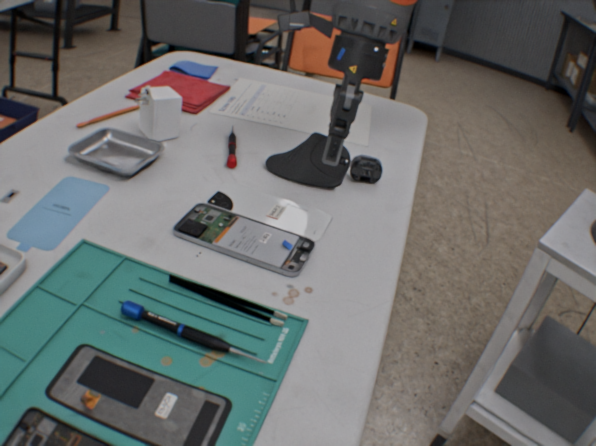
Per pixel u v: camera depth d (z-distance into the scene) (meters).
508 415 1.105
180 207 0.638
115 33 3.921
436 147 2.946
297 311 0.523
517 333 1.380
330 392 0.443
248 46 1.844
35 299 0.457
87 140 0.710
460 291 1.849
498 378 1.204
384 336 0.518
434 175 2.623
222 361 0.445
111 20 3.933
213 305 0.501
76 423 0.359
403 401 1.384
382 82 1.662
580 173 3.141
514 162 3.016
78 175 0.658
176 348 0.449
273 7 5.570
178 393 0.406
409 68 4.371
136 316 0.458
